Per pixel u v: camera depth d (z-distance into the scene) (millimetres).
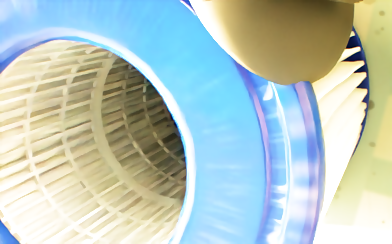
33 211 168
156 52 122
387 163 249
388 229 258
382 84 240
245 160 123
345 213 261
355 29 236
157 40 121
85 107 203
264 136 120
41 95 174
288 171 121
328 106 144
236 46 107
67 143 189
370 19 233
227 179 125
